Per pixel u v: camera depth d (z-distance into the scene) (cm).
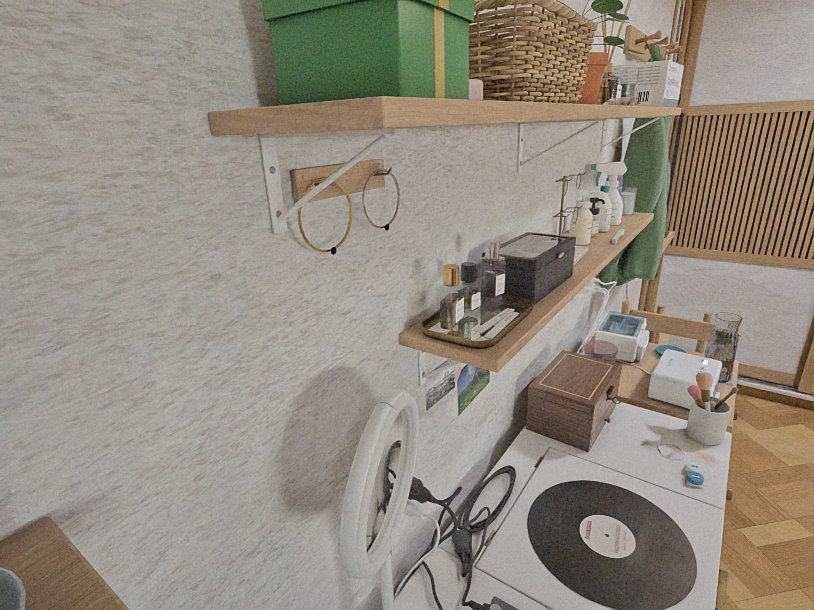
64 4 31.2
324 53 37.5
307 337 55.7
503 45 51.8
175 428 43.6
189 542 47.3
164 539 44.8
